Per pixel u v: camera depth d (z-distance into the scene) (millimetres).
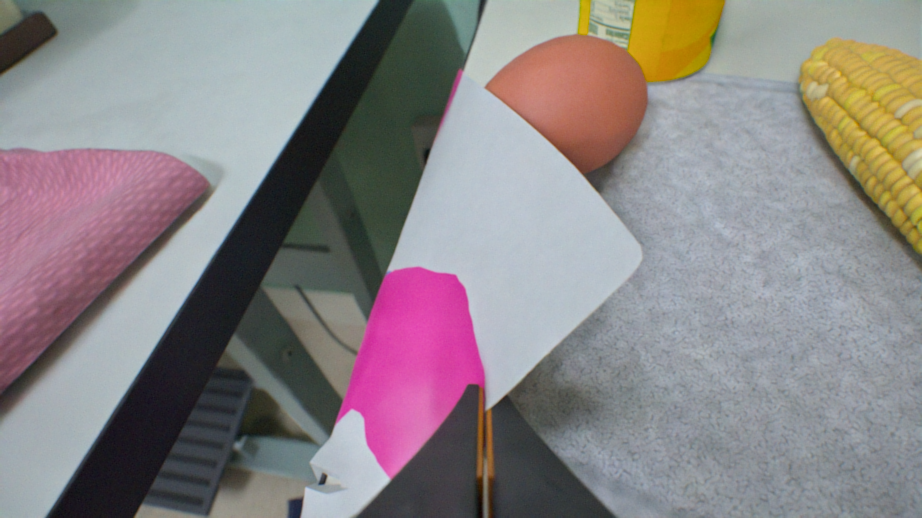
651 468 145
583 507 89
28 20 400
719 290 181
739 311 175
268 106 307
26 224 251
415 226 212
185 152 285
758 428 149
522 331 134
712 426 151
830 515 133
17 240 243
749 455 144
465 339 159
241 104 312
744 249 192
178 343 208
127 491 188
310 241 902
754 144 229
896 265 179
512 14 346
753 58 277
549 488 95
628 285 187
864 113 186
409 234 213
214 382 929
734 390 157
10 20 391
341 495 149
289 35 368
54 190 260
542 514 87
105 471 178
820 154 219
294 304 1095
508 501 91
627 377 164
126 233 219
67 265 201
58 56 394
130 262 223
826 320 169
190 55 366
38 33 407
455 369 160
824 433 146
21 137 319
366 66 373
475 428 119
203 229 240
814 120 234
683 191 215
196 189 248
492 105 197
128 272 228
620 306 182
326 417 512
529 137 172
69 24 436
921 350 158
